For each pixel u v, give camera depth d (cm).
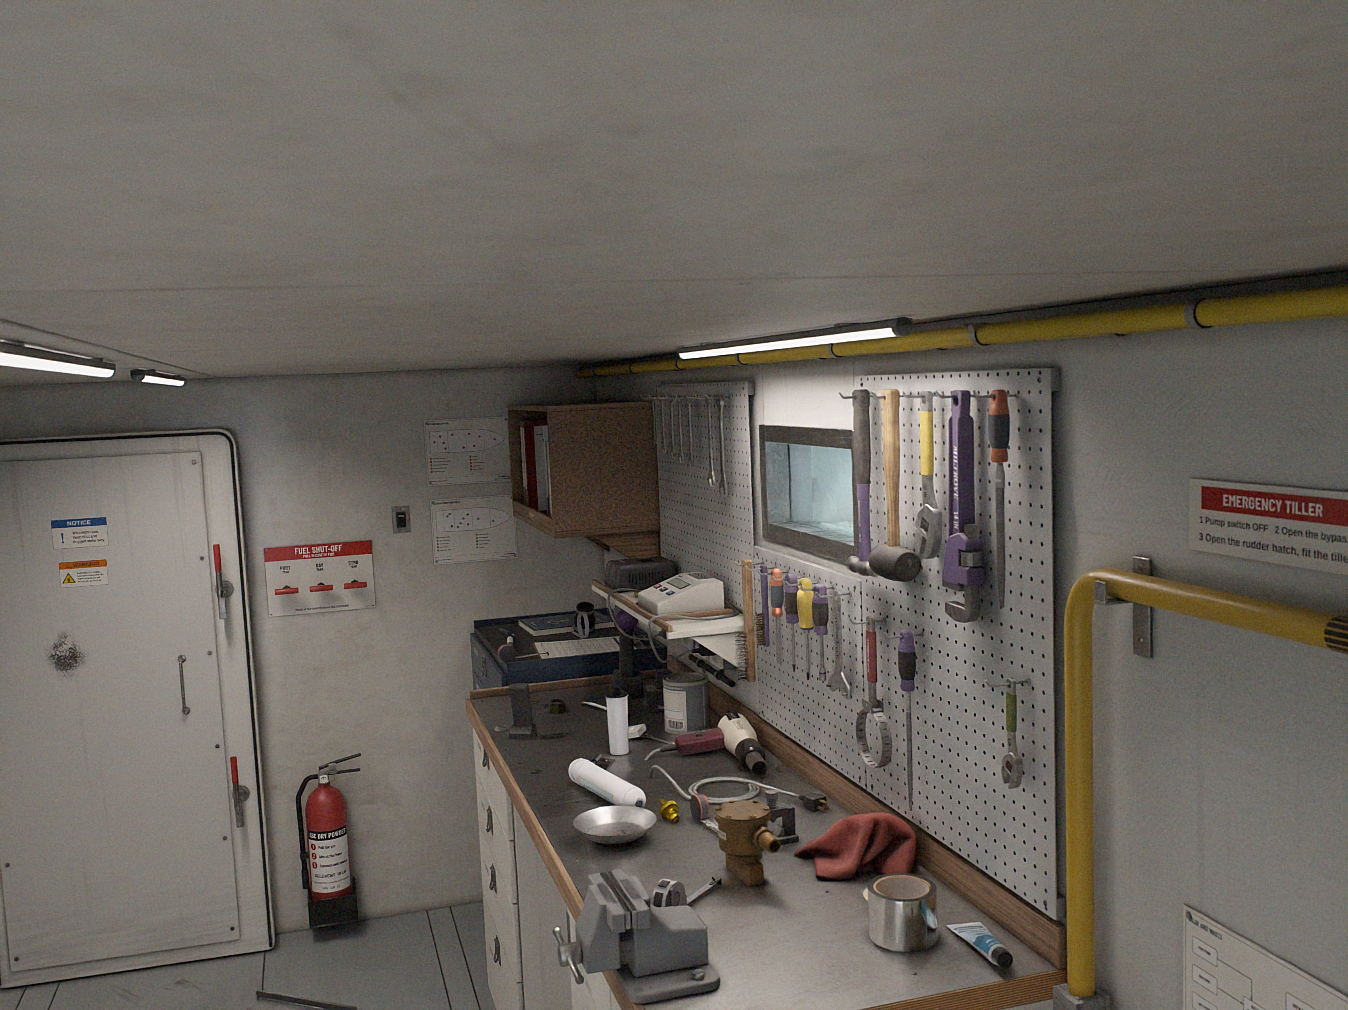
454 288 92.1
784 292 111.4
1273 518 124.5
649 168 44.6
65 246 59.0
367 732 395.8
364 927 394.4
